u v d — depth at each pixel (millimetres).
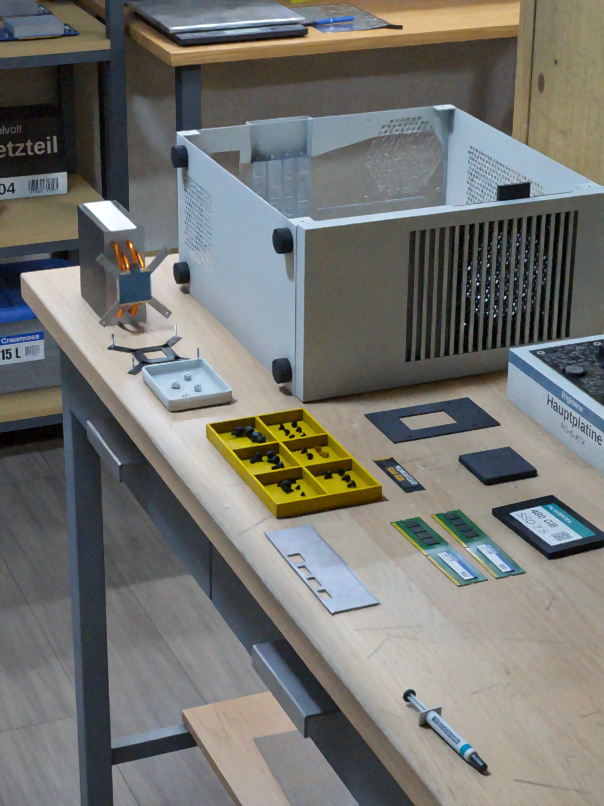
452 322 2066
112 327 2229
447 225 2013
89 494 2486
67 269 2413
